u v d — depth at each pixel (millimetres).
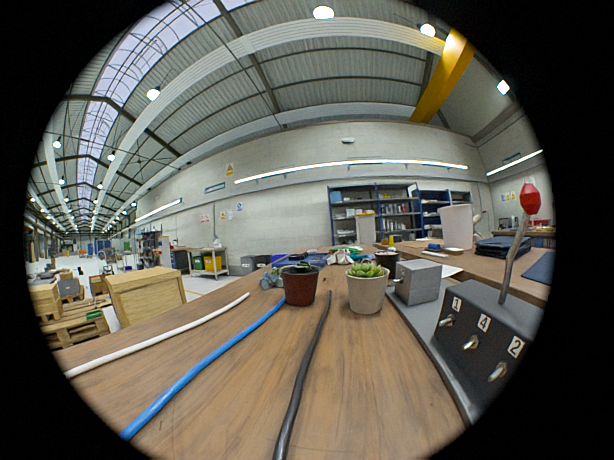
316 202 3408
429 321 142
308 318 261
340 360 139
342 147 3192
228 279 3705
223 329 223
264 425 53
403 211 2506
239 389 98
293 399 82
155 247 5385
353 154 3128
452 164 1934
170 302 1424
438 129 2273
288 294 325
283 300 341
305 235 3492
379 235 3032
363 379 98
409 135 2640
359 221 1623
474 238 988
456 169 2233
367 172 3007
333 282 461
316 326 230
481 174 1822
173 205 4867
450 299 98
